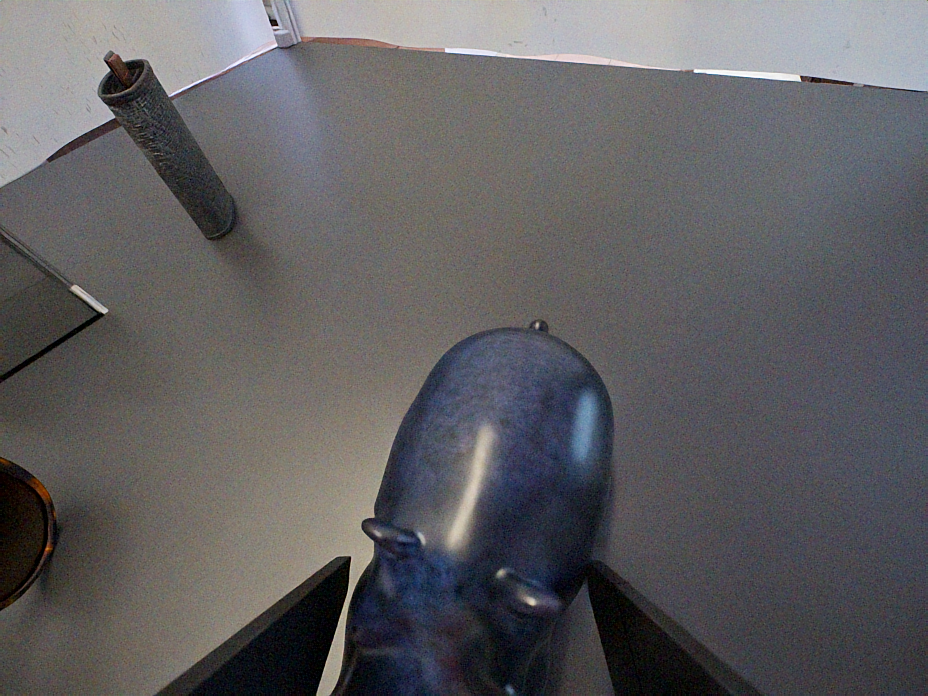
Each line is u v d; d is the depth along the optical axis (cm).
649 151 34.5
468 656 8.6
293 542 15.3
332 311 23.0
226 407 19.1
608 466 11.5
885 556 14.5
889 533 15.0
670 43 45.7
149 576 14.6
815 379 19.4
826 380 19.4
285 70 50.3
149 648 13.2
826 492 16.0
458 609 8.6
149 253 26.9
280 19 55.4
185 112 42.4
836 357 20.2
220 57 50.3
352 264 25.7
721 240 26.5
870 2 39.2
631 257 25.5
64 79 37.2
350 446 17.7
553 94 43.2
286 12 54.7
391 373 20.2
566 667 12.7
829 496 15.9
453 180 32.1
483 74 47.7
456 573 8.7
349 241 27.3
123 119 20.7
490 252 26.2
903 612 13.4
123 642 13.4
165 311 23.4
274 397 19.4
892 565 14.3
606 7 46.8
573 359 12.3
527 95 43.2
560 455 10.2
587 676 12.6
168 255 26.7
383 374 20.2
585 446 10.7
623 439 17.6
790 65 45.2
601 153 34.5
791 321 21.8
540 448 10.1
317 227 28.4
